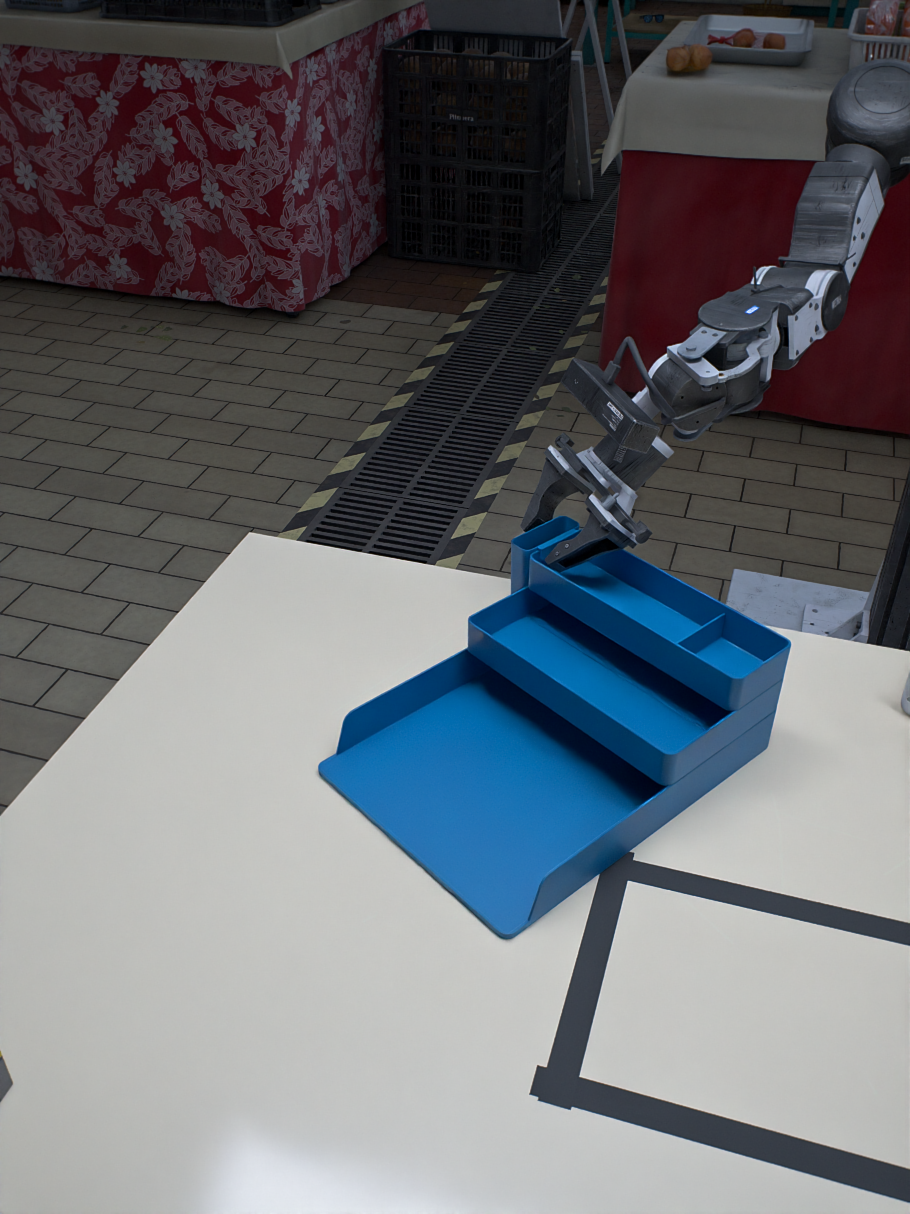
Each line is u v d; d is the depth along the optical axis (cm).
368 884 87.2
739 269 298.8
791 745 100.1
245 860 89.1
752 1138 70.9
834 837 91.3
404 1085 73.7
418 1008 78.3
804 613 165.7
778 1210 67.3
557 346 366.2
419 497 287.7
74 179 376.0
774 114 274.5
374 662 109.3
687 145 283.8
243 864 88.7
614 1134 71.1
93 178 374.0
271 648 111.0
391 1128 71.3
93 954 81.8
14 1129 71.1
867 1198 67.9
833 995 79.3
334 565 122.9
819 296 109.5
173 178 364.2
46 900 85.8
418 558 264.9
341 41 373.6
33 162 377.2
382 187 428.4
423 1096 73.1
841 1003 78.8
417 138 408.1
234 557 124.1
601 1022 77.5
